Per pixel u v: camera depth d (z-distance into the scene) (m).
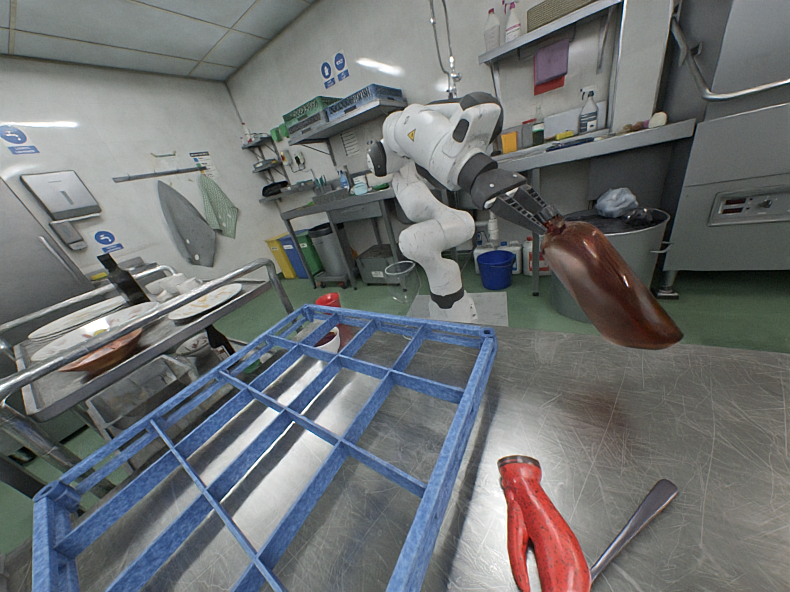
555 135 1.773
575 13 1.359
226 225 3.145
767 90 0.928
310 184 3.123
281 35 2.489
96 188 2.238
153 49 2.220
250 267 0.695
